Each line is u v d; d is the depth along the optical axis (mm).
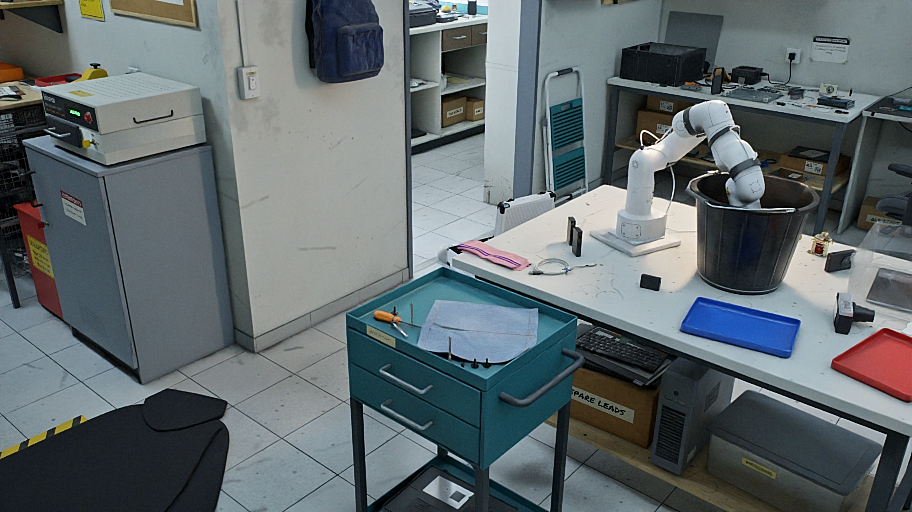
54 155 2919
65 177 2923
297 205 3307
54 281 3469
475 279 2176
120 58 3330
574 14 4532
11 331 3490
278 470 2654
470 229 4635
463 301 2117
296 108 3162
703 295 2129
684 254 2378
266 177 3141
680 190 5308
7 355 3306
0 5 3313
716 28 5133
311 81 3183
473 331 1964
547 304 2222
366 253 3722
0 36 4081
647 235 2409
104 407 2974
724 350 1866
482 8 6306
